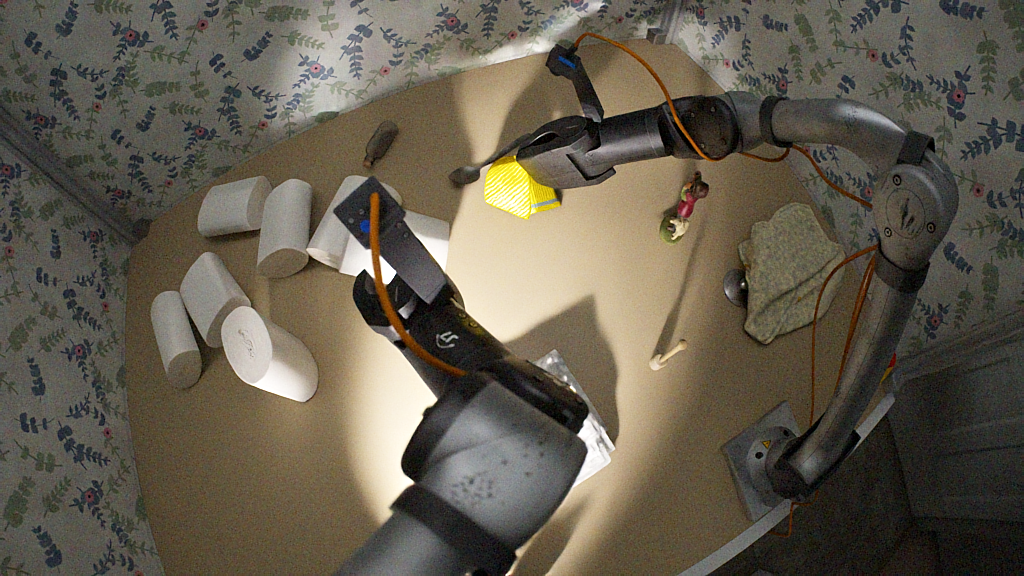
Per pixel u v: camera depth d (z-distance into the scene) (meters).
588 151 0.475
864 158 0.203
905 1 0.227
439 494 0.136
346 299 0.580
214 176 0.691
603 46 0.809
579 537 0.445
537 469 0.147
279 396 0.523
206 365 0.540
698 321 0.552
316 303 0.579
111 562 0.277
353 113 0.738
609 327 0.554
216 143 0.624
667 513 0.450
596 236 0.609
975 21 0.142
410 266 0.275
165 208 0.669
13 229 0.264
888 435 1.165
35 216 0.320
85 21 0.231
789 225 0.542
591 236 0.609
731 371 0.521
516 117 0.710
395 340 0.323
